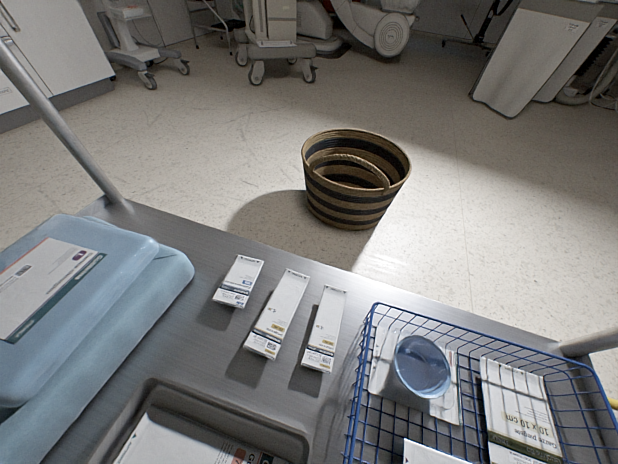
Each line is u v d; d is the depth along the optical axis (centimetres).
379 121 184.5
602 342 45.3
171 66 221.6
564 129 205.0
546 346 52.6
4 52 41.2
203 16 273.9
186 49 257.3
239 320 50.6
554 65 173.6
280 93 202.9
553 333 85.8
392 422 41.7
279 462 36.5
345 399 43.2
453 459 36.8
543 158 168.7
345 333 50.7
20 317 35.3
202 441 37.2
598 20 191.8
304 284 54.2
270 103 188.6
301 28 282.5
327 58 280.0
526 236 116.6
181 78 205.5
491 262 104.3
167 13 234.1
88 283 39.5
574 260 109.2
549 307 92.4
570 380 43.9
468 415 43.3
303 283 54.3
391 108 202.5
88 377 37.4
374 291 57.7
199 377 43.5
